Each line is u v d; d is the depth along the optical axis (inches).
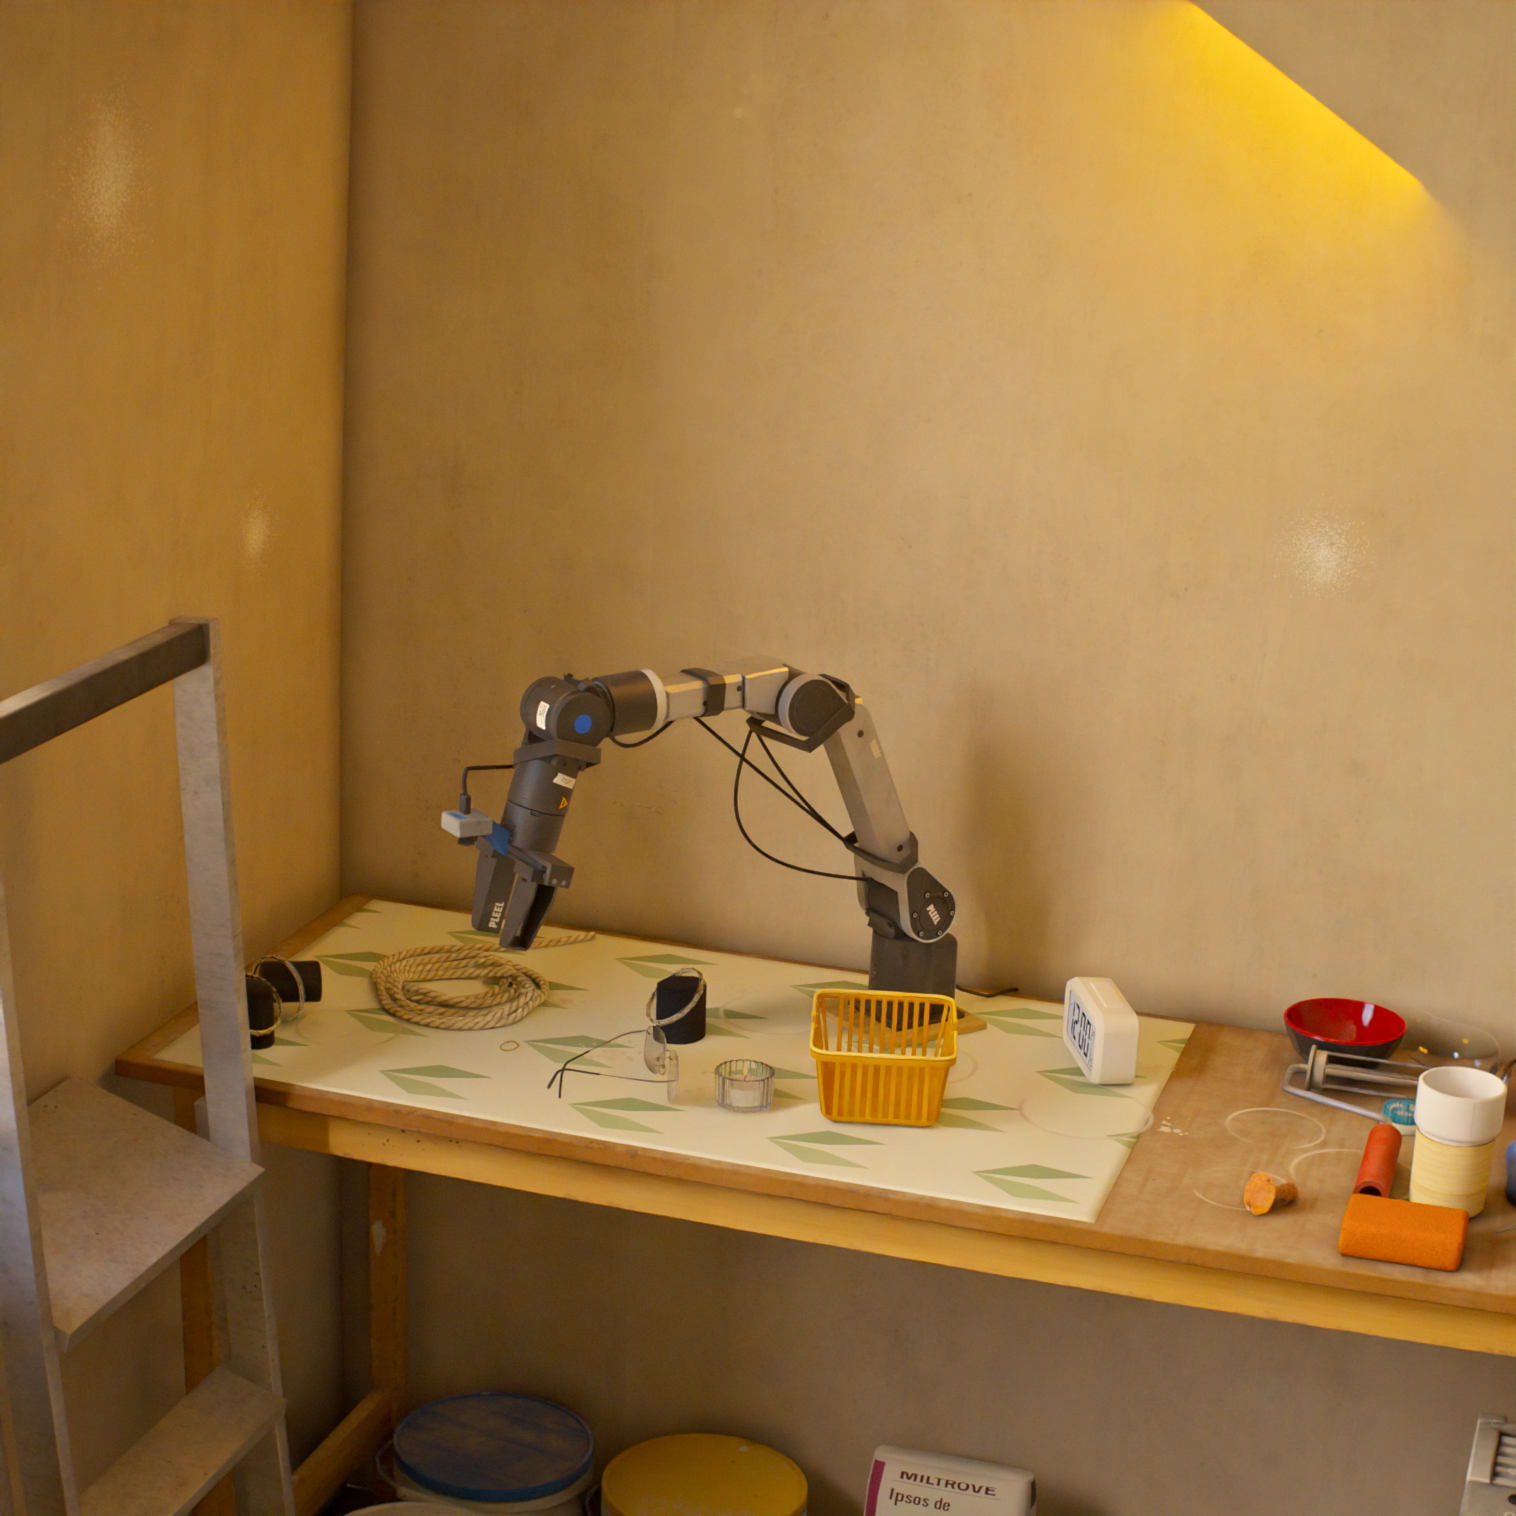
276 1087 111.45
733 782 126.84
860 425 120.64
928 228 117.41
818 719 112.58
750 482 122.72
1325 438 115.25
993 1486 127.18
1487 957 119.38
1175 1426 129.63
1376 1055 116.14
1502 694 116.11
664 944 128.88
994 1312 130.56
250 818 124.07
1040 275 116.67
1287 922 121.47
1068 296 116.59
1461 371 112.89
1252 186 113.17
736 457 122.58
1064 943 124.59
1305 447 115.59
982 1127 111.44
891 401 119.96
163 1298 121.71
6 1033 92.56
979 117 115.48
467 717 129.61
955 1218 104.64
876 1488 128.38
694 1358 135.73
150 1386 121.43
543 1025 119.04
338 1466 132.57
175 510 113.64
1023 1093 114.82
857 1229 107.68
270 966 116.96
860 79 116.40
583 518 125.33
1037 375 117.90
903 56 115.62
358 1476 143.41
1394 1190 107.52
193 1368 117.98
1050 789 122.80
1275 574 117.43
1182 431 116.85
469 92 121.25
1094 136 114.39
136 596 111.61
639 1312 135.86
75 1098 109.82
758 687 111.48
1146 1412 129.84
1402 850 119.16
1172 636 119.41
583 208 121.32
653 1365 136.48
